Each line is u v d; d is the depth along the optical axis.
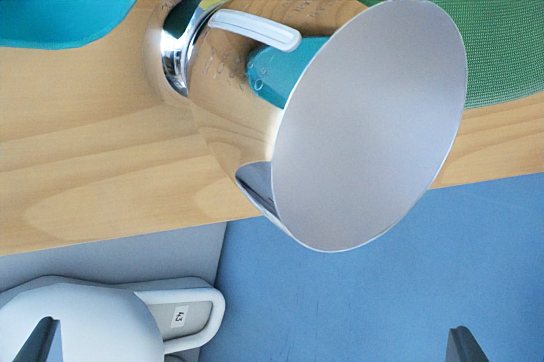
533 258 0.830
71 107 0.323
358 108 0.340
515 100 0.491
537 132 0.517
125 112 0.338
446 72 0.316
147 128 0.347
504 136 0.498
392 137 0.333
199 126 0.306
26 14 0.280
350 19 0.265
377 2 0.271
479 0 0.437
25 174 0.322
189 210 0.377
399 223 0.934
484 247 0.865
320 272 1.019
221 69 0.287
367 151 0.336
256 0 0.294
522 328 0.844
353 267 0.984
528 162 0.523
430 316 0.917
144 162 0.353
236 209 0.393
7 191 0.320
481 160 0.493
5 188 0.319
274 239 1.066
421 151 0.326
